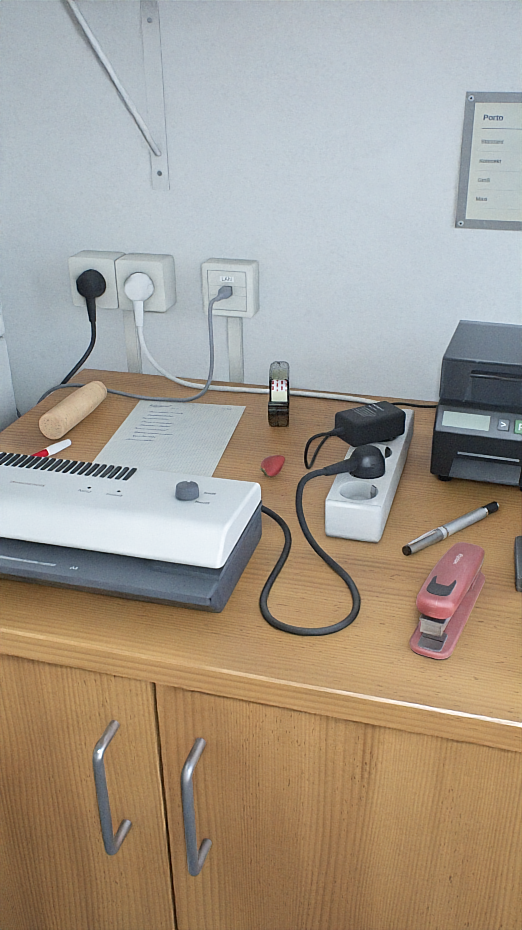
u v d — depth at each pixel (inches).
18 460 34.61
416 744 27.81
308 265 46.13
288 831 31.25
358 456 35.50
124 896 35.71
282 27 41.39
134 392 48.50
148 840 33.68
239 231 46.37
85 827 34.42
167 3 42.35
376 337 46.82
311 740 28.99
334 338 47.51
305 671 27.58
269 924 33.88
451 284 44.48
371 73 41.19
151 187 46.66
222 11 41.82
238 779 30.79
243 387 48.23
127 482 32.87
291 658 28.15
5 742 33.49
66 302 51.16
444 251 43.86
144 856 34.18
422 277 44.73
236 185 45.33
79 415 43.97
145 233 47.90
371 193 43.61
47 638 29.29
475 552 30.57
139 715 30.76
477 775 27.67
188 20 42.43
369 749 28.45
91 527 30.37
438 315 45.36
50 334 52.42
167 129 45.05
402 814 29.32
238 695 27.94
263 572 32.55
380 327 46.52
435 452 38.37
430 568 32.63
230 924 34.56
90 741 32.09
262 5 41.21
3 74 46.19
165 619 30.08
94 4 43.33
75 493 31.88
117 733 31.49
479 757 27.32
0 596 31.41
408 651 28.38
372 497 35.20
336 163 43.45
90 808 33.81
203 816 32.17
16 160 48.13
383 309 46.04
